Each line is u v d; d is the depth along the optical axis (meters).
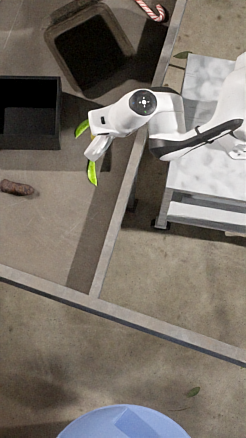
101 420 3.022
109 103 3.450
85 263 3.352
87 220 3.377
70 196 3.391
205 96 3.489
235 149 3.434
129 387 3.985
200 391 3.987
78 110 3.444
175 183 3.433
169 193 3.502
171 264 4.074
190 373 3.999
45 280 3.269
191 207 3.892
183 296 4.052
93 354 4.006
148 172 4.139
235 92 2.803
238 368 4.005
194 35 4.246
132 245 4.085
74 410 3.966
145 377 3.993
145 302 4.045
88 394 3.978
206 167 3.445
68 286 3.337
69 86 3.458
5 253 3.353
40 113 3.427
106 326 4.026
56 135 3.283
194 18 4.260
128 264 4.071
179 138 2.897
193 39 4.243
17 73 3.463
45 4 3.509
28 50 3.479
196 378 3.996
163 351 4.012
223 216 3.888
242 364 3.288
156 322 3.251
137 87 3.461
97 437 2.967
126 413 3.159
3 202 3.384
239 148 3.422
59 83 3.314
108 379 3.990
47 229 3.370
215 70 3.506
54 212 3.380
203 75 3.502
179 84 4.208
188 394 3.983
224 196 3.428
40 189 3.393
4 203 3.383
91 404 3.972
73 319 4.029
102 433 2.973
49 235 3.366
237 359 3.234
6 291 4.045
